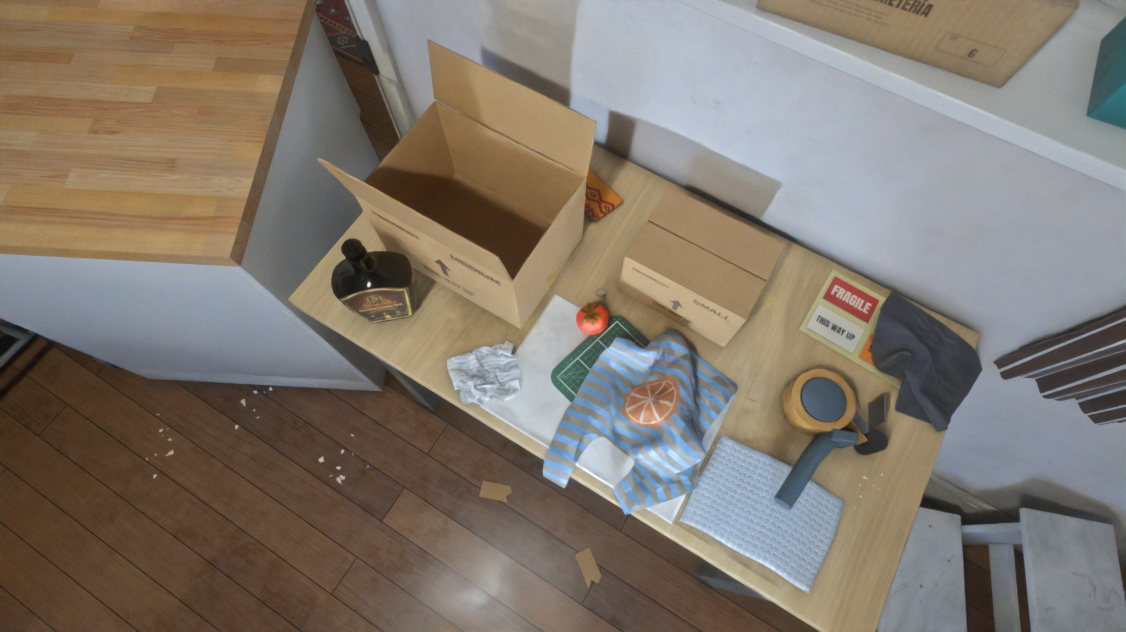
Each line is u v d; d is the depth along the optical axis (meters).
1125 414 0.999
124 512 1.729
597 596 1.661
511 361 1.008
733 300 0.922
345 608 1.642
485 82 0.886
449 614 1.639
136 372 1.809
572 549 1.706
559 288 1.074
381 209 0.892
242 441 1.810
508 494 1.759
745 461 0.957
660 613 1.647
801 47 0.571
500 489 1.764
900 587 1.452
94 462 1.782
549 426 0.978
